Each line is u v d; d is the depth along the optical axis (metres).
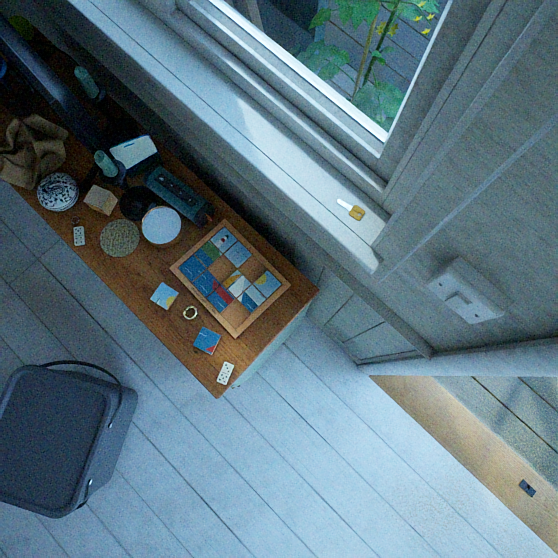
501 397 1.679
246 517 1.578
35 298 1.780
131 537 1.563
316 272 1.102
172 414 1.667
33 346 1.731
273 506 1.587
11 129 1.062
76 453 1.327
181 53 0.818
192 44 0.814
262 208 0.956
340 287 1.038
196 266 1.035
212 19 0.743
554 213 0.365
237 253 1.043
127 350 1.727
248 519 1.576
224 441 1.642
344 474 1.613
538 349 0.512
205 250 1.045
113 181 0.909
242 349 0.999
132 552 1.551
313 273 1.134
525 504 1.582
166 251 1.057
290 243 1.077
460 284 0.526
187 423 1.658
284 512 1.582
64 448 1.331
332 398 1.680
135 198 1.043
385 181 0.712
